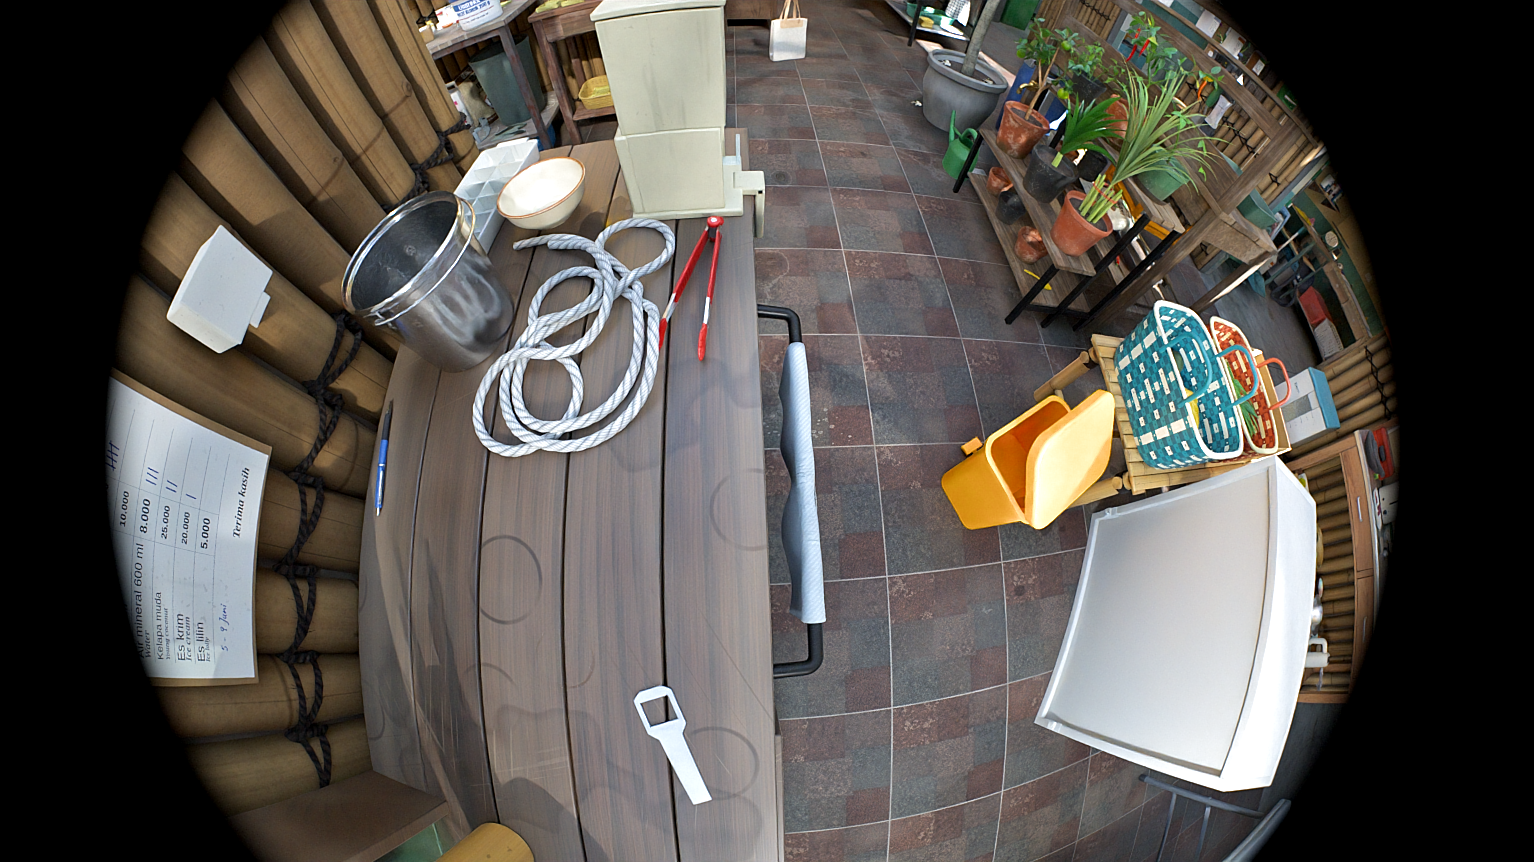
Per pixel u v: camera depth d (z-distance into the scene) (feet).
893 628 3.694
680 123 1.149
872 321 4.663
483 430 1.265
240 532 0.614
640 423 1.308
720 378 1.353
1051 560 3.858
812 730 3.406
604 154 1.732
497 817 0.909
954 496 3.916
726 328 1.409
